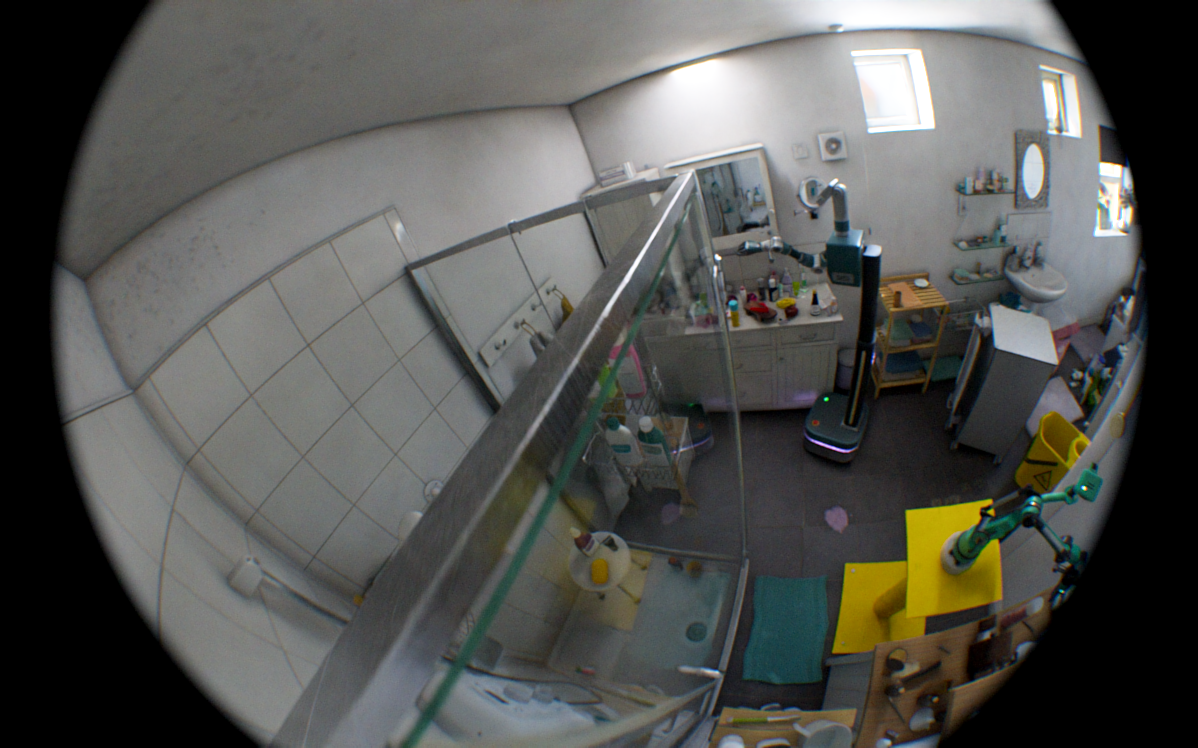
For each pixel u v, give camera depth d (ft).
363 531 2.166
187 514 0.604
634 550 5.337
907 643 1.095
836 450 5.256
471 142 3.971
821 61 4.099
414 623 0.182
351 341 2.468
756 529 5.099
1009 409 2.681
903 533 3.466
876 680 0.968
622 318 0.625
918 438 4.737
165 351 0.956
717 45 4.243
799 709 1.798
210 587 0.382
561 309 5.560
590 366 0.503
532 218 2.172
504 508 0.311
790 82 4.600
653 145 6.357
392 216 2.920
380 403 2.646
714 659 1.905
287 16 0.608
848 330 6.788
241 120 0.994
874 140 4.450
